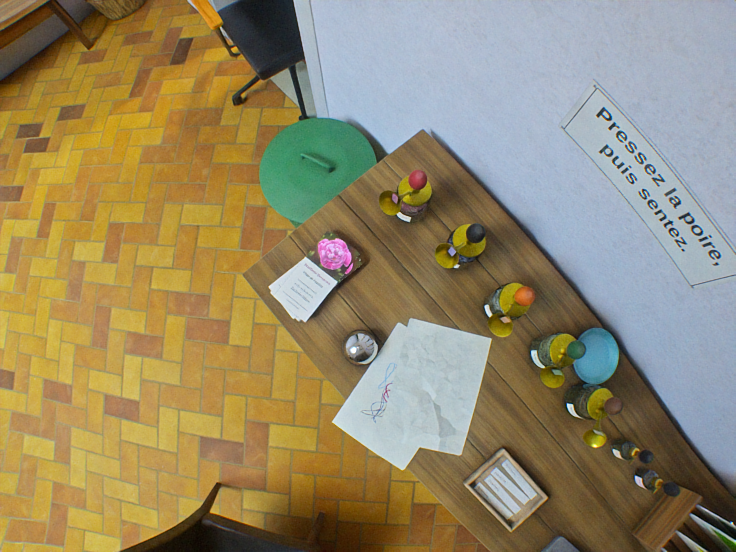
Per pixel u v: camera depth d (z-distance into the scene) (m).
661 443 0.933
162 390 1.792
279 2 1.554
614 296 0.920
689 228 0.567
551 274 1.030
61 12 1.885
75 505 1.661
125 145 2.041
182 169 2.004
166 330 1.847
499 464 0.931
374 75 1.171
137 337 1.840
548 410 0.963
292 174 1.440
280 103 2.072
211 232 1.938
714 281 0.577
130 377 1.802
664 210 0.599
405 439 0.953
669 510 0.845
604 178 0.695
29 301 1.871
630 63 0.470
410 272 1.033
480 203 1.067
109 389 1.788
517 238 1.049
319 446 1.749
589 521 0.897
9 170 2.033
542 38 0.579
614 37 0.461
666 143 0.509
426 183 0.875
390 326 1.007
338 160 1.449
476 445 0.949
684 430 0.960
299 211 1.433
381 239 1.049
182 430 1.756
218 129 2.046
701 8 0.350
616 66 0.495
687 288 0.657
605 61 0.506
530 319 1.009
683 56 0.396
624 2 0.410
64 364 1.808
